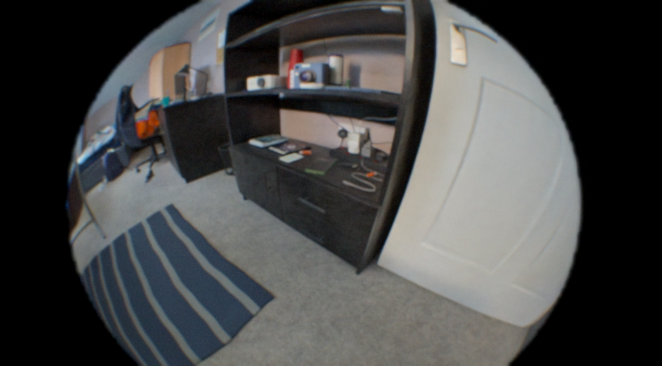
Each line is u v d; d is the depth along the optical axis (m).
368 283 0.754
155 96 1.734
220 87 1.465
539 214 0.308
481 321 0.529
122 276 0.584
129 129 1.114
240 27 0.579
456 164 0.435
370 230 0.590
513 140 0.299
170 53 1.337
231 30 0.561
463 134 0.385
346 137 0.884
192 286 0.661
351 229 0.647
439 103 0.383
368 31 0.471
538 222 0.314
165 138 1.314
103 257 0.621
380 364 0.456
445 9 0.162
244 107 0.910
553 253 0.274
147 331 0.406
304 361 0.471
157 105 1.258
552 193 0.253
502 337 0.408
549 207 0.272
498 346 0.374
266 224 1.045
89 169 1.153
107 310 0.344
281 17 0.662
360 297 0.697
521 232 0.372
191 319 0.533
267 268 0.799
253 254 0.860
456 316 0.582
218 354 0.443
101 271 0.531
